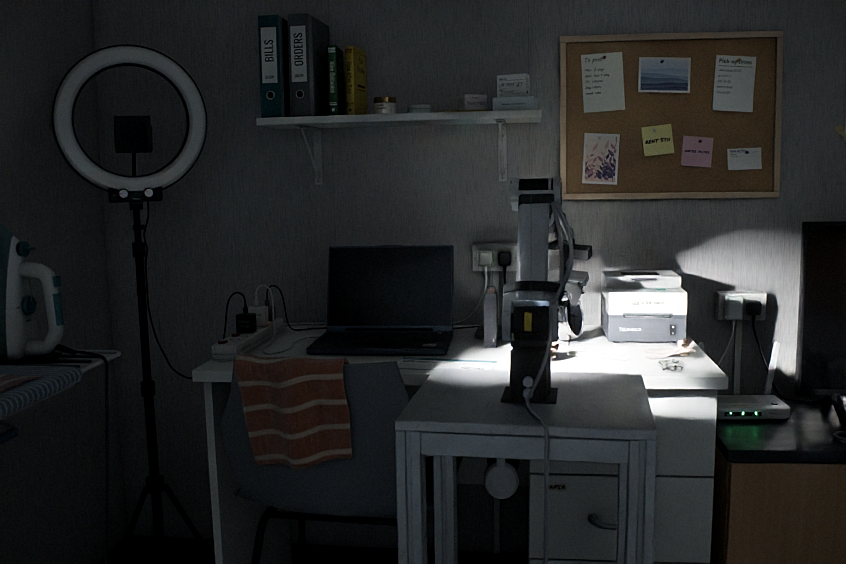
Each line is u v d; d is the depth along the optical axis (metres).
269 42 1.996
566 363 1.732
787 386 2.145
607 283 1.986
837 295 1.925
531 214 1.431
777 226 2.094
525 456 1.223
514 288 1.376
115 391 2.391
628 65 2.078
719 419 1.953
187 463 2.400
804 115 2.048
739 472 1.764
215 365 1.772
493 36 2.122
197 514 2.419
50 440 2.055
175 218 2.302
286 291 2.288
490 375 1.521
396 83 2.171
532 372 1.324
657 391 1.636
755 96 2.047
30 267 1.525
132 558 2.450
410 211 2.213
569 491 1.687
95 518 2.268
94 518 2.263
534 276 1.381
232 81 2.227
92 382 2.262
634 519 1.201
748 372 2.154
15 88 1.908
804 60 2.030
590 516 1.685
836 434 1.810
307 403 1.533
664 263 2.144
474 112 1.949
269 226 2.269
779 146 2.051
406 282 2.059
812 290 1.932
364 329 2.048
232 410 1.632
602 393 1.381
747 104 2.044
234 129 2.245
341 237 2.247
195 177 2.278
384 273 2.068
